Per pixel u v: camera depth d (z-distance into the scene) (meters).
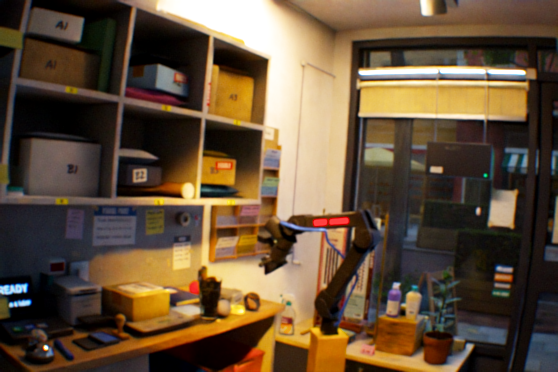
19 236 1.405
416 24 2.827
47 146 1.228
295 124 2.827
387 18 2.787
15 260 1.392
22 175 1.222
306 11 2.808
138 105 1.439
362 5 2.613
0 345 1.091
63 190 1.282
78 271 1.589
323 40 3.043
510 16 2.406
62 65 1.230
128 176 1.463
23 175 1.216
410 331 2.449
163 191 1.698
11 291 1.244
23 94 1.240
